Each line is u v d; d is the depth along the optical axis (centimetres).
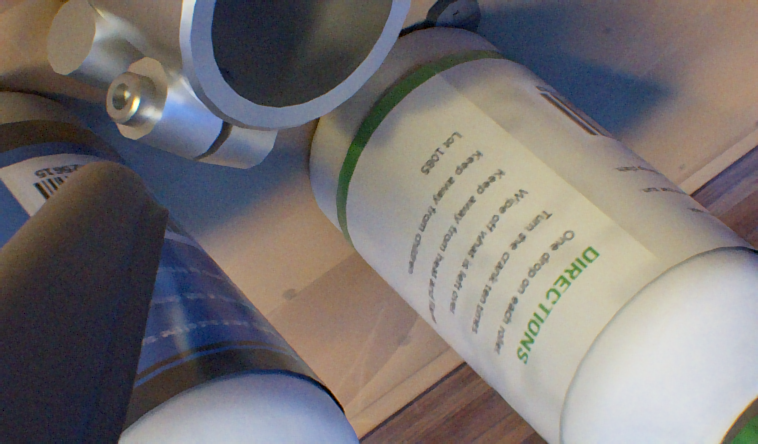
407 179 28.2
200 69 22.5
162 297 22.3
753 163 194.5
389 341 34.6
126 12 23.3
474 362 27.7
